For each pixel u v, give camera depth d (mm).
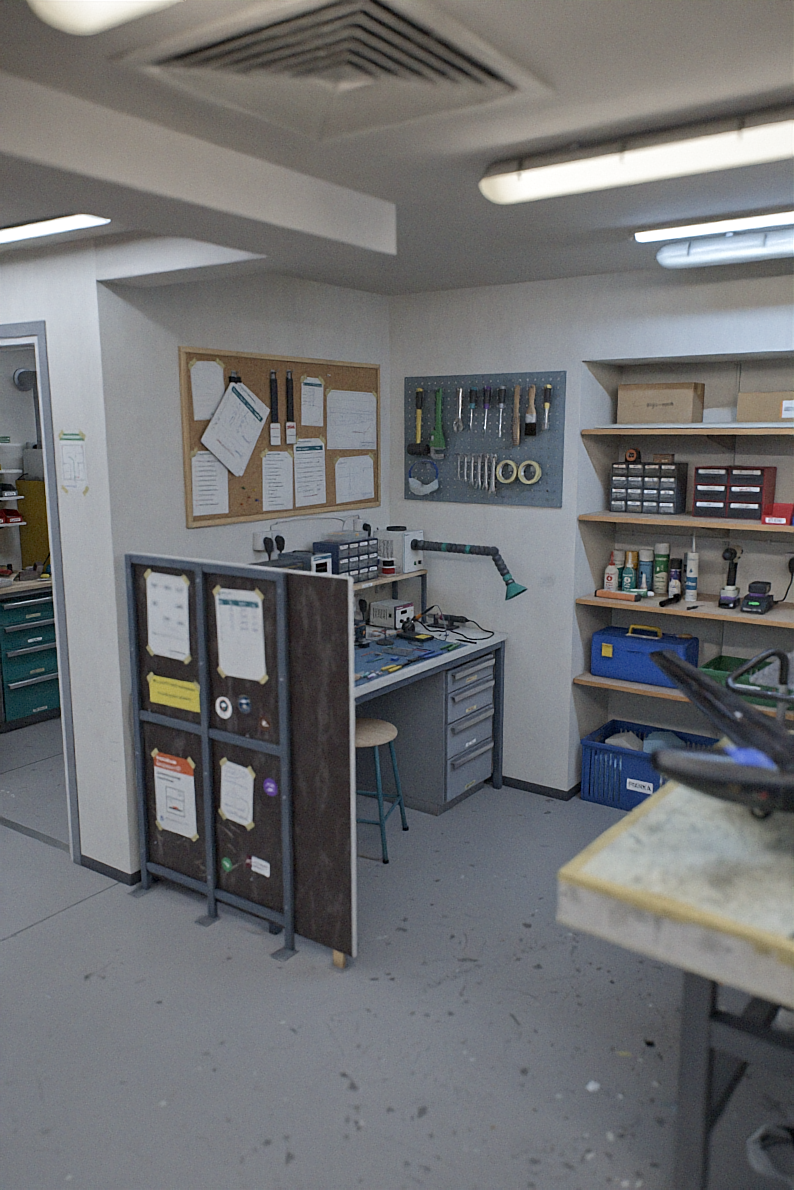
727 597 3941
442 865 3730
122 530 3364
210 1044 2663
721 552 4243
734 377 4087
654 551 4424
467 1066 2569
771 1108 2422
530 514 4255
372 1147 2287
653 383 4115
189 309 3515
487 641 4236
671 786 2356
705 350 3699
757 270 3547
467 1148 2283
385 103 1816
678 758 1896
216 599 3104
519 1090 2479
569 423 4078
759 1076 2538
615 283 3869
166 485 3509
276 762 3053
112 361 3256
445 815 4207
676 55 1620
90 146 1842
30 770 4778
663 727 4530
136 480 3392
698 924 1736
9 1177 2209
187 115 1919
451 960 3071
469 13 1451
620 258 3543
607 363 4197
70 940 3202
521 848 3880
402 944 3165
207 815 3265
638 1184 2179
